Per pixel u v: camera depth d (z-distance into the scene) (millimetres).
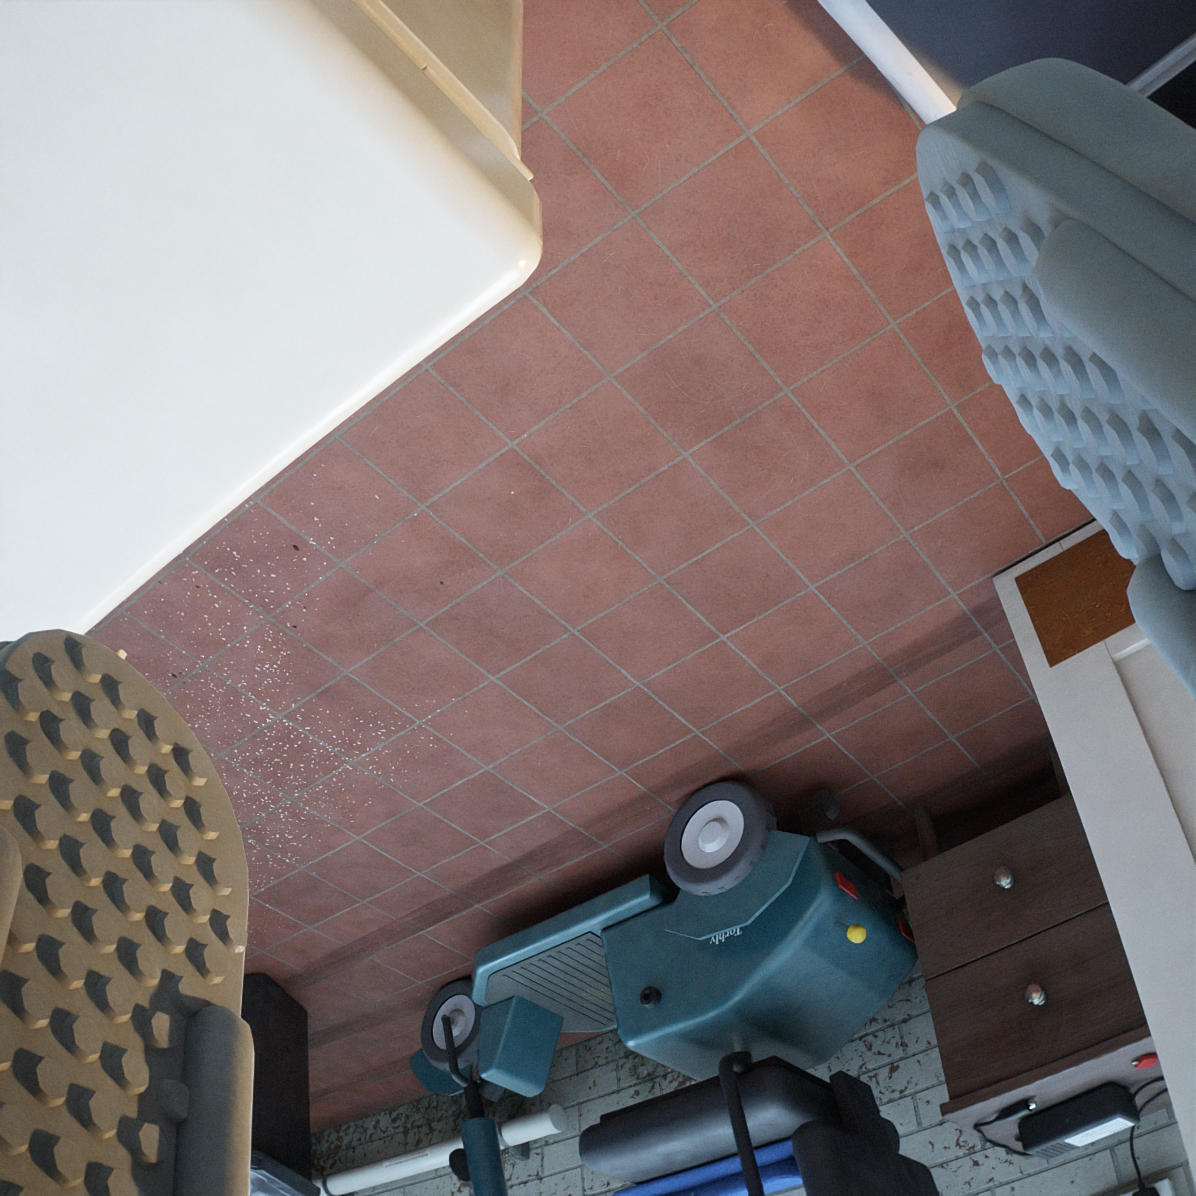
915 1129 2040
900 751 1950
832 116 1183
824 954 1825
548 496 1531
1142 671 1434
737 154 1212
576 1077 2617
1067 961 1669
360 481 1497
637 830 2066
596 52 1125
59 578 446
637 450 1487
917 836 2136
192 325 372
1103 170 53
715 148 1206
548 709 1826
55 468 408
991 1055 1663
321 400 396
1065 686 1485
